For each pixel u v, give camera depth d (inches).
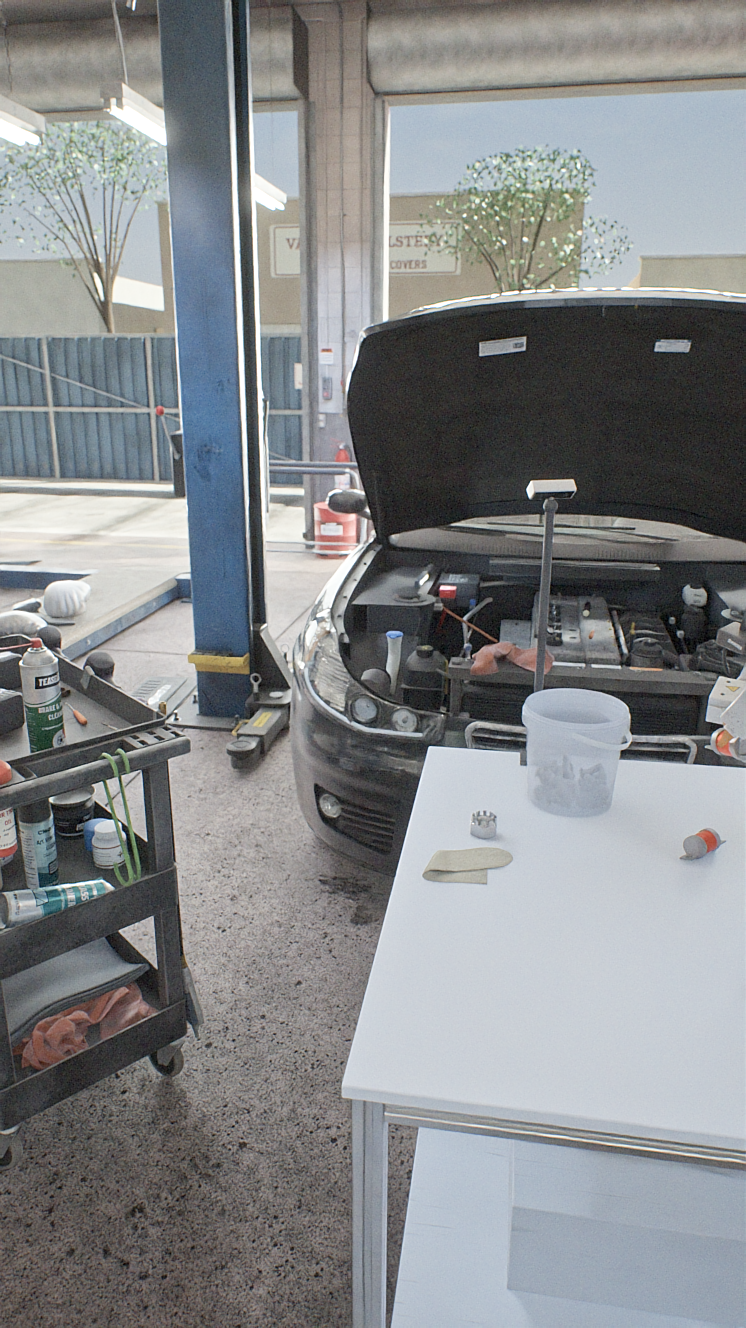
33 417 481.21
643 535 129.83
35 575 254.67
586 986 46.81
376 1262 43.63
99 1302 60.43
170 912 73.83
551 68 256.57
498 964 48.53
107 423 473.55
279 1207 67.39
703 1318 50.43
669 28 244.81
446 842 61.18
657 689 90.16
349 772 96.46
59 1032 72.38
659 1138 38.26
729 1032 43.58
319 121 284.15
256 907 105.32
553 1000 45.75
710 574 130.39
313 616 107.96
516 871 57.65
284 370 448.84
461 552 133.51
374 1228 42.99
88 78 277.66
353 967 94.74
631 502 125.50
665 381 101.86
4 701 71.21
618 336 95.60
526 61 255.57
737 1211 50.02
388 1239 64.94
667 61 250.72
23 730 72.68
